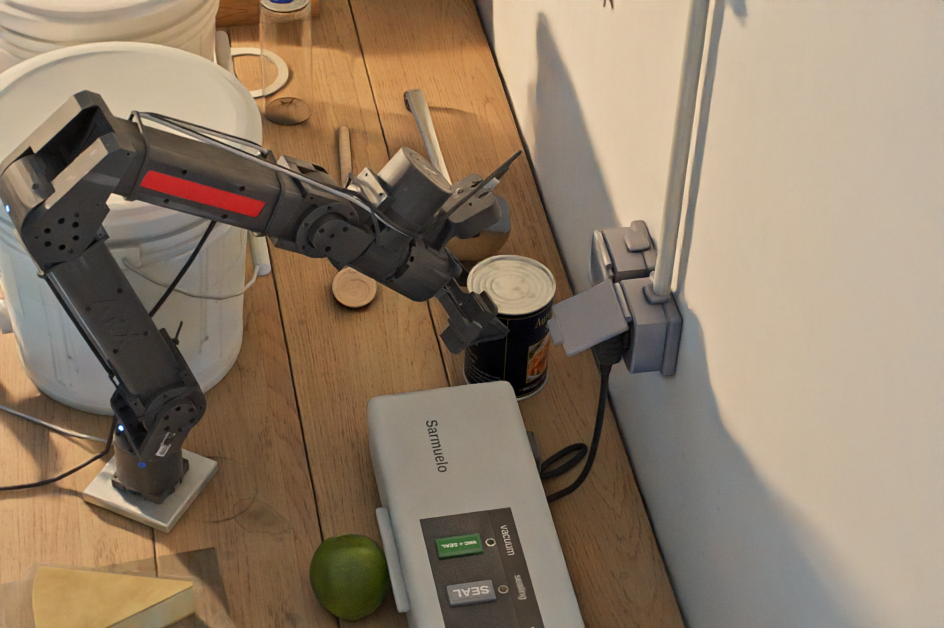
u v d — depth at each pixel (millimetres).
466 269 2064
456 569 1820
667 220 1767
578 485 1980
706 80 1672
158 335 1840
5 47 2138
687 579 1892
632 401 2028
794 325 1518
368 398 2087
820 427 1484
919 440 1300
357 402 2082
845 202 1386
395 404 1965
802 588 1563
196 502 1977
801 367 1512
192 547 1936
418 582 1810
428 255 1938
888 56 1285
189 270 1945
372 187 1874
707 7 1624
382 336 2153
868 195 1343
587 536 1964
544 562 1828
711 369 1744
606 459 2037
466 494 1884
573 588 1917
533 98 2340
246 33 2532
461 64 2502
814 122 1430
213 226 1864
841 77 1370
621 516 1984
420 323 2169
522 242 2269
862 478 1409
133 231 1865
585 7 2051
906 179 1277
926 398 1282
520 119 2424
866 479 1402
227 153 1790
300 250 1843
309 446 2036
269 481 2000
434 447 1926
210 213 1773
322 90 2455
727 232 1658
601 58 2009
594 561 1942
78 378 2023
